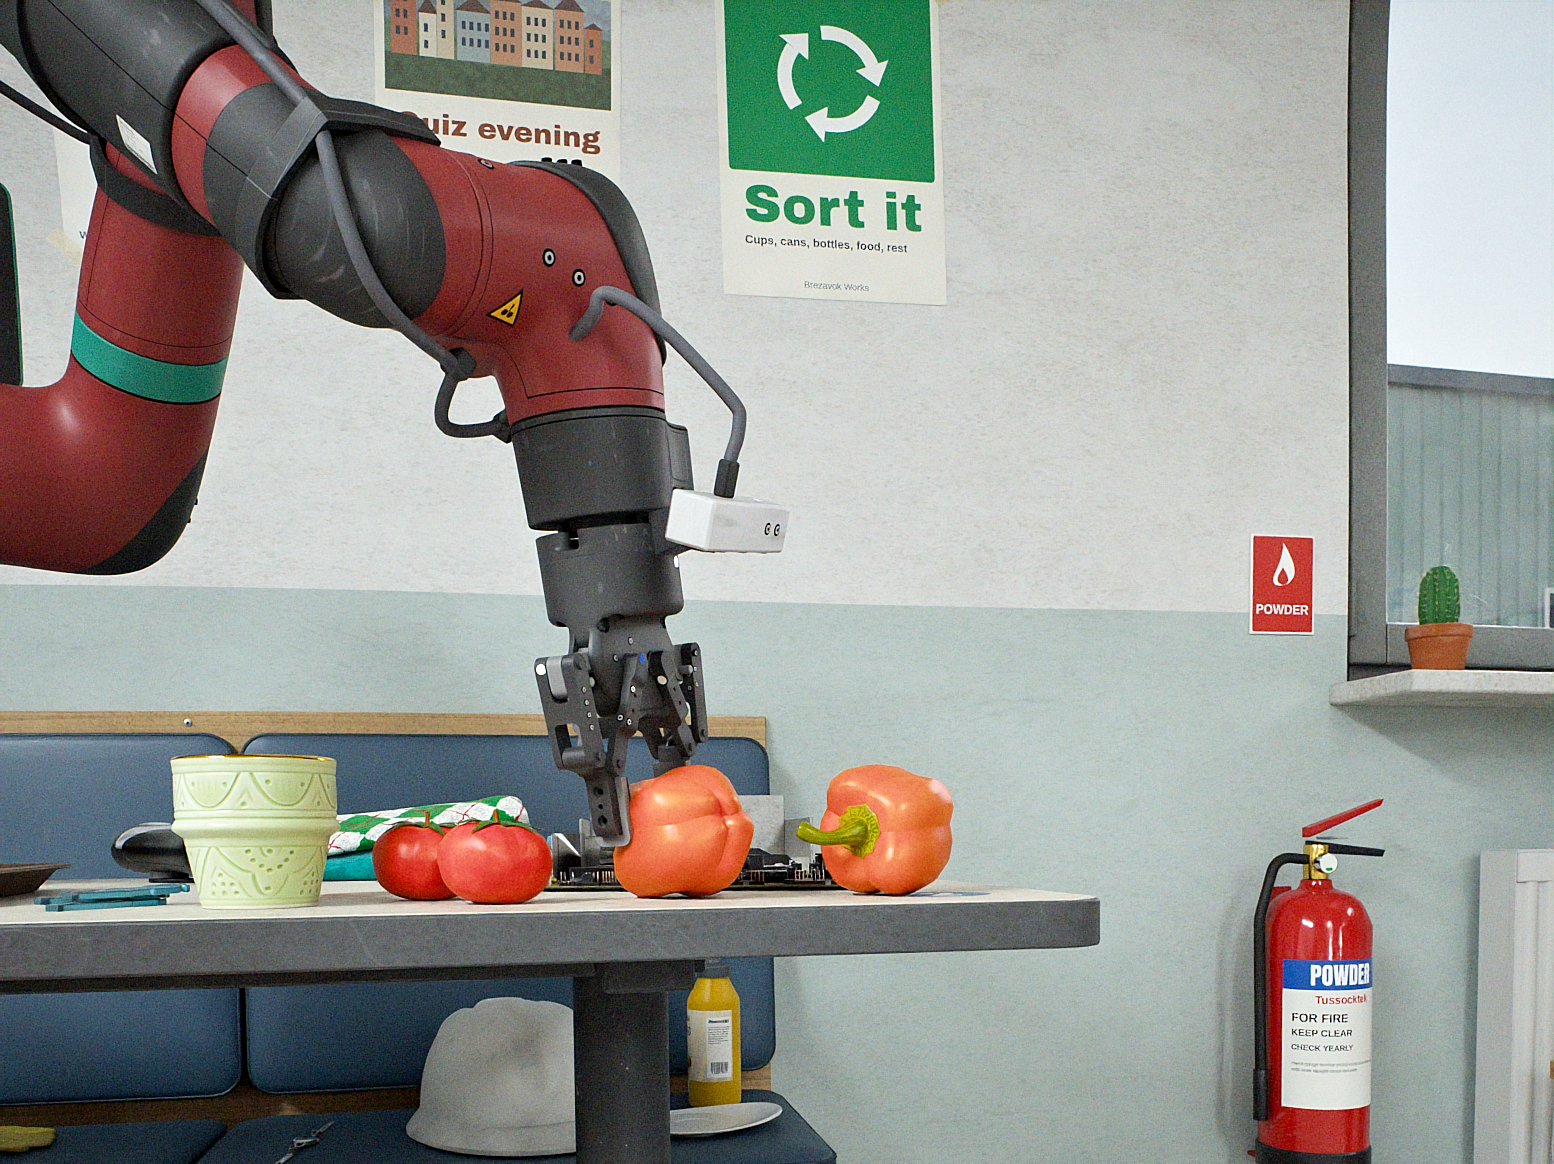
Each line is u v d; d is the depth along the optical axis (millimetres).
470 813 1155
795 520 1772
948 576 1820
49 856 1555
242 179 588
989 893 766
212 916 629
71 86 632
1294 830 1950
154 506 1043
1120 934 1904
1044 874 1875
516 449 713
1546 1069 1937
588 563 706
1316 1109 1804
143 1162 1348
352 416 1651
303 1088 1618
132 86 603
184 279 939
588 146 1689
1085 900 708
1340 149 1902
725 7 1713
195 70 593
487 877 692
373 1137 1450
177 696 1629
